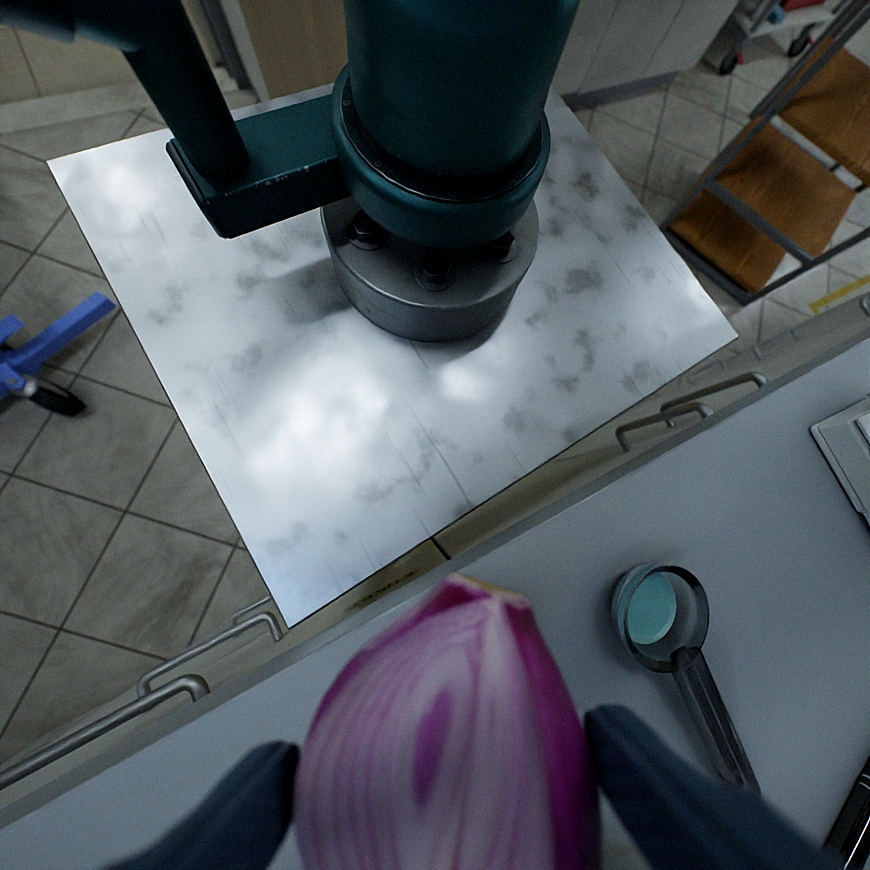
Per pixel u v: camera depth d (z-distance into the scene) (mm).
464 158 143
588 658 172
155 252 234
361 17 112
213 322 229
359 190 165
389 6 106
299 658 156
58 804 133
